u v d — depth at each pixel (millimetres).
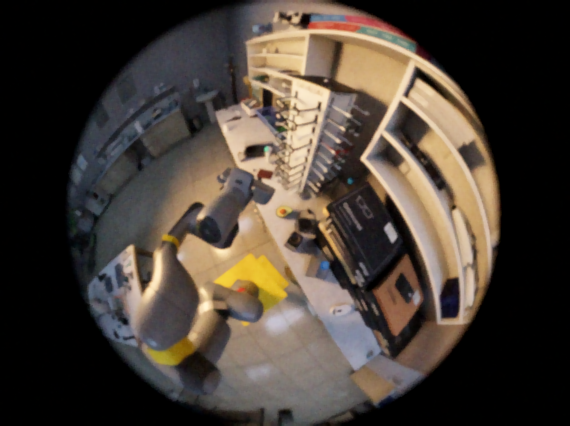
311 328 1208
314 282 693
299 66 601
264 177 940
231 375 802
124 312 413
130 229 1490
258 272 774
